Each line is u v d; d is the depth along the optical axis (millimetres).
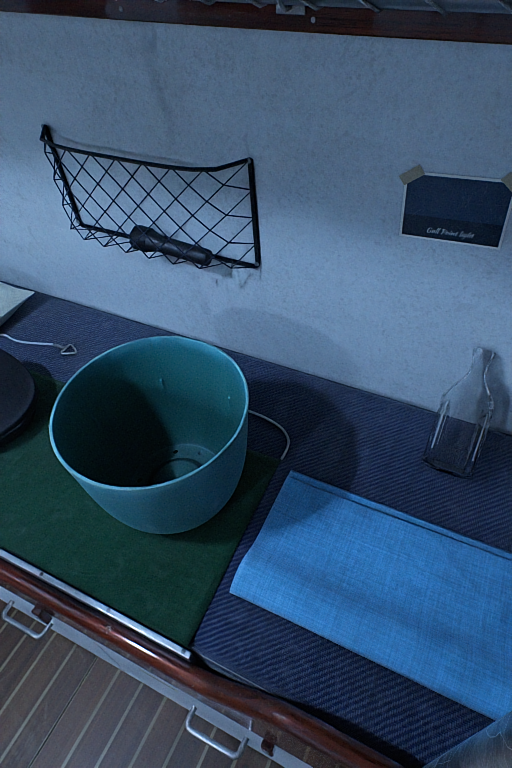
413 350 959
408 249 817
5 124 1020
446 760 228
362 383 1085
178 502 713
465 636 727
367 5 569
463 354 914
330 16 630
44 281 1360
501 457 940
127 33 774
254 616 777
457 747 219
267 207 880
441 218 756
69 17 799
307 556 823
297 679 716
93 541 873
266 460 962
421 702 690
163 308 1211
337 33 640
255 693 656
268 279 996
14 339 1236
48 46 851
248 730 826
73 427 817
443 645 706
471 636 727
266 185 850
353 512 872
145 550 856
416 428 996
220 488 759
